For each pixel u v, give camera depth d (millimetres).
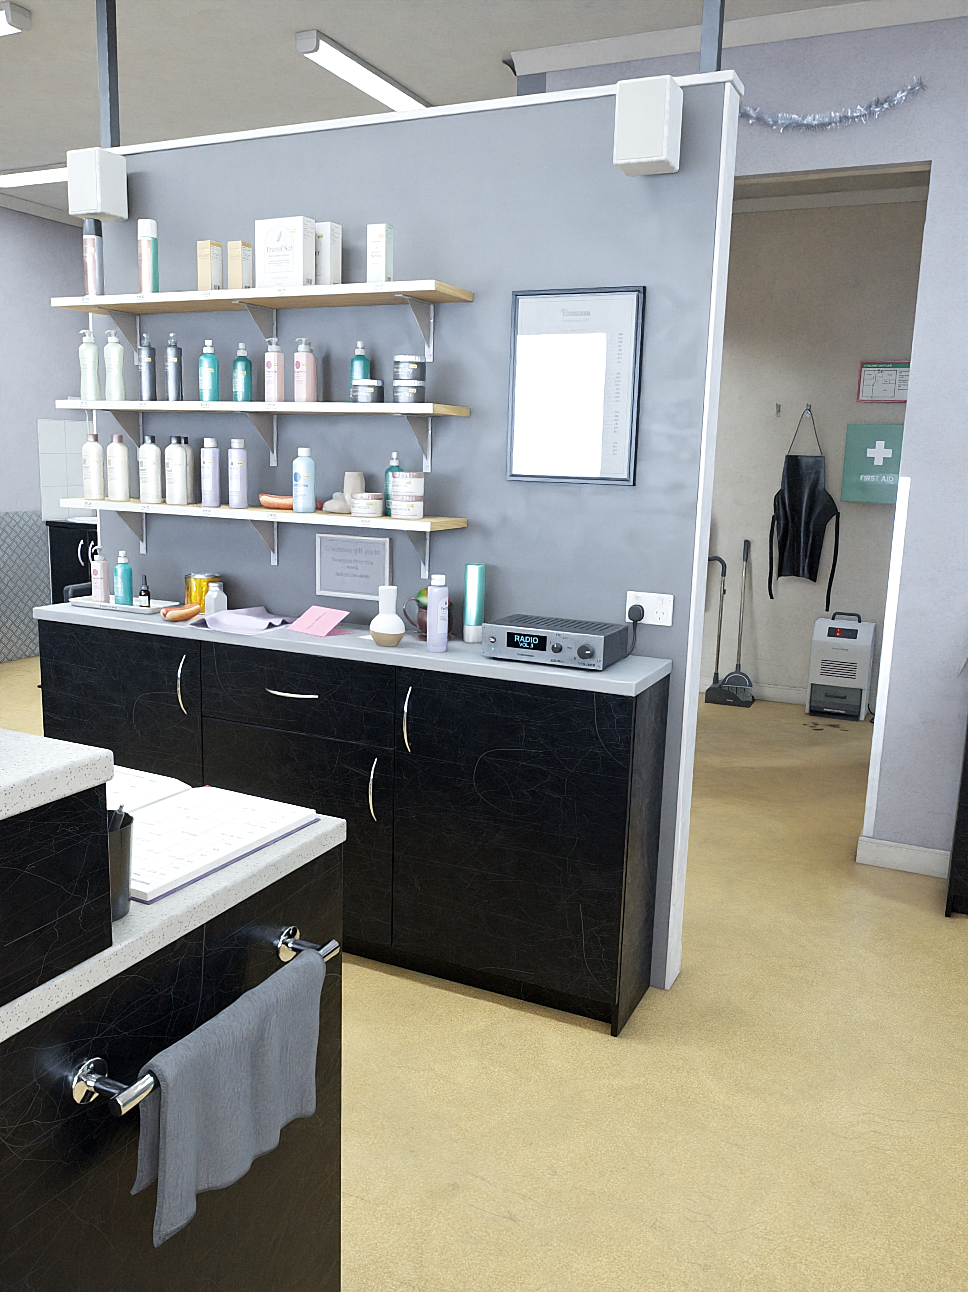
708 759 4696
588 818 2351
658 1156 2020
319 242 2632
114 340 2904
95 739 2981
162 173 2929
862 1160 2026
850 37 3173
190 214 2910
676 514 2451
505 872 2466
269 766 2723
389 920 2634
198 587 2941
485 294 2571
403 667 2500
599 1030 2458
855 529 5555
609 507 2519
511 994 2594
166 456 2878
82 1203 1002
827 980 2727
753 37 3274
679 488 2439
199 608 2887
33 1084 930
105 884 986
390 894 2620
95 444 2980
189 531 3086
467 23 3342
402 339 2687
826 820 3944
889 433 5283
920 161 3150
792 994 2650
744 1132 2100
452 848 2519
